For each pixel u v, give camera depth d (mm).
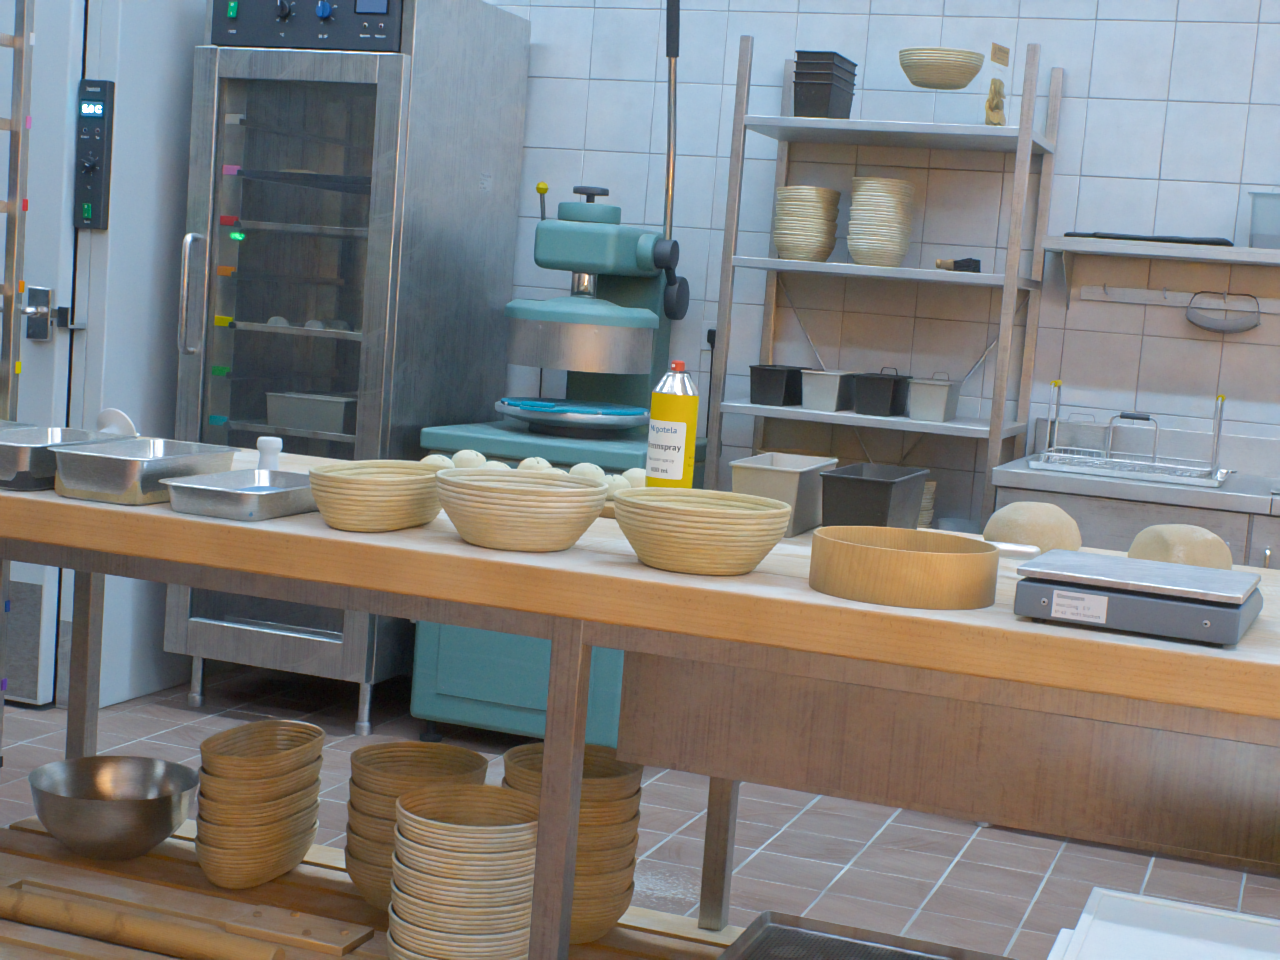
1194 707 1996
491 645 4885
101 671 5068
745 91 4822
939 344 5157
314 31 4842
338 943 2778
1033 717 2257
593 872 2849
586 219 4932
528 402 4826
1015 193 4605
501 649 4876
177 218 5170
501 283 5435
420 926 2567
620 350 4891
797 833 4415
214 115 4945
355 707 5332
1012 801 2273
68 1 4818
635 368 4937
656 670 2419
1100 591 2062
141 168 4993
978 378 5127
